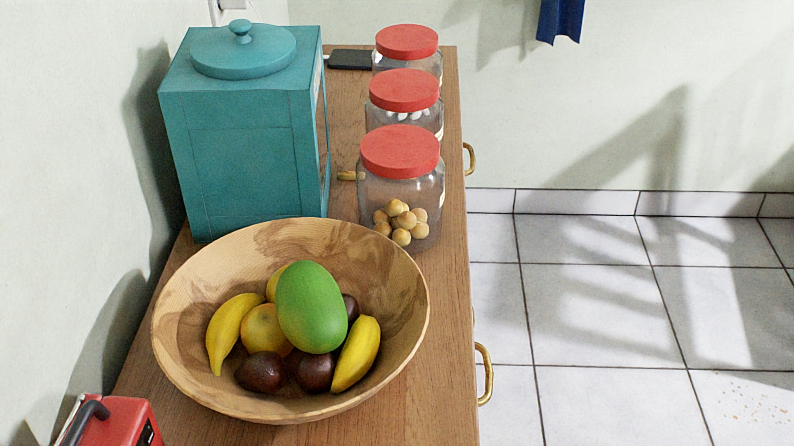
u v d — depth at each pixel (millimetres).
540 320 2040
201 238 1049
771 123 2164
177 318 849
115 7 892
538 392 1848
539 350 1955
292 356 868
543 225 2368
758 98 2114
